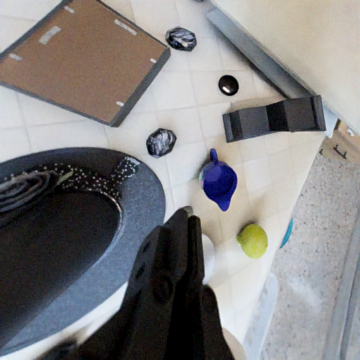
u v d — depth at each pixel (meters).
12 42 0.369
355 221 1.704
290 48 0.414
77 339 0.392
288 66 0.455
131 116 0.443
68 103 0.360
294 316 1.314
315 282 1.426
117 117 0.389
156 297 0.064
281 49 0.419
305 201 1.434
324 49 0.434
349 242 1.643
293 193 0.672
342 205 1.637
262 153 0.617
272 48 0.424
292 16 0.394
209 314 0.074
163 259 0.082
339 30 0.448
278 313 1.255
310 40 0.417
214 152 0.441
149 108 0.462
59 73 0.357
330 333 1.445
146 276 0.074
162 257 0.082
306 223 1.424
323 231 1.504
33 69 0.343
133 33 0.415
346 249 1.618
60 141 0.387
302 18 0.403
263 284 0.597
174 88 0.493
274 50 0.427
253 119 0.477
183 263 0.078
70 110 0.357
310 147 0.728
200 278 0.081
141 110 0.453
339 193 1.629
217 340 0.069
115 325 0.056
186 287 0.080
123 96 0.399
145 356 0.052
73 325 0.390
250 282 0.569
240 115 0.460
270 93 0.648
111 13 0.400
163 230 0.095
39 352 0.371
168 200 0.471
